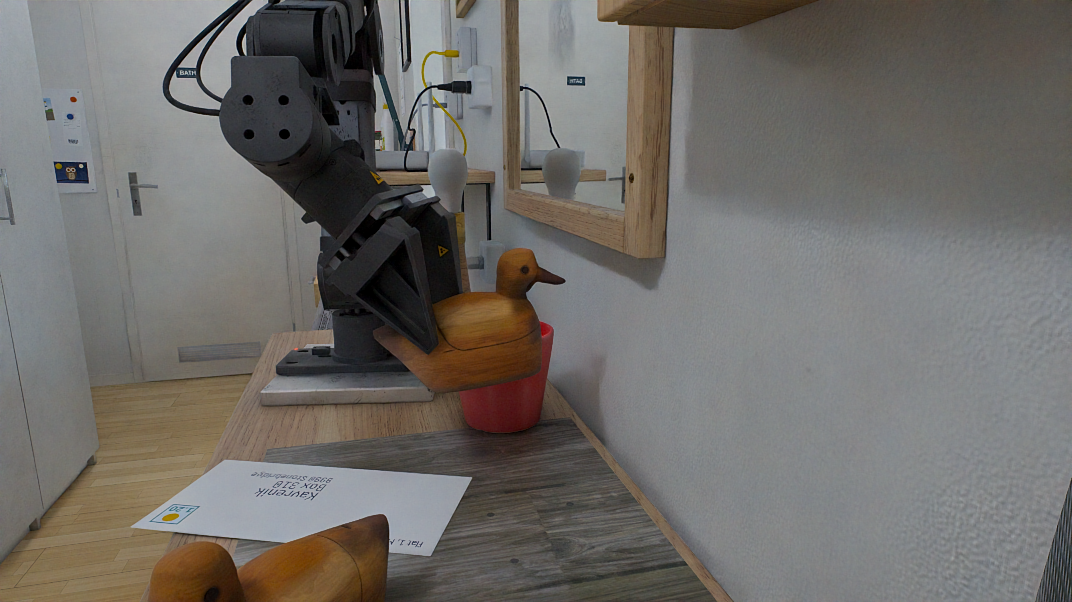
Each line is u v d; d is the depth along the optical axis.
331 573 0.336
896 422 0.295
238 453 0.618
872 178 0.300
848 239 0.317
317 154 0.475
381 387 0.737
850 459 0.325
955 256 0.260
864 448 0.315
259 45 0.513
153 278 3.523
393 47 3.593
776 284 0.375
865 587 0.321
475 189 1.356
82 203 3.394
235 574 0.294
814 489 0.353
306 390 0.732
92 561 2.034
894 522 0.300
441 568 0.443
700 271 0.460
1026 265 0.233
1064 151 0.218
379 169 1.167
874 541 0.313
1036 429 0.233
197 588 0.276
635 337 0.580
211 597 0.279
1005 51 0.236
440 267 0.583
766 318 0.387
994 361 0.247
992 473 0.251
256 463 0.593
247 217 3.571
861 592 0.323
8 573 1.980
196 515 0.507
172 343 3.614
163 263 3.519
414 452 0.615
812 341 0.348
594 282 0.677
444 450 0.619
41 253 2.296
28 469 2.126
